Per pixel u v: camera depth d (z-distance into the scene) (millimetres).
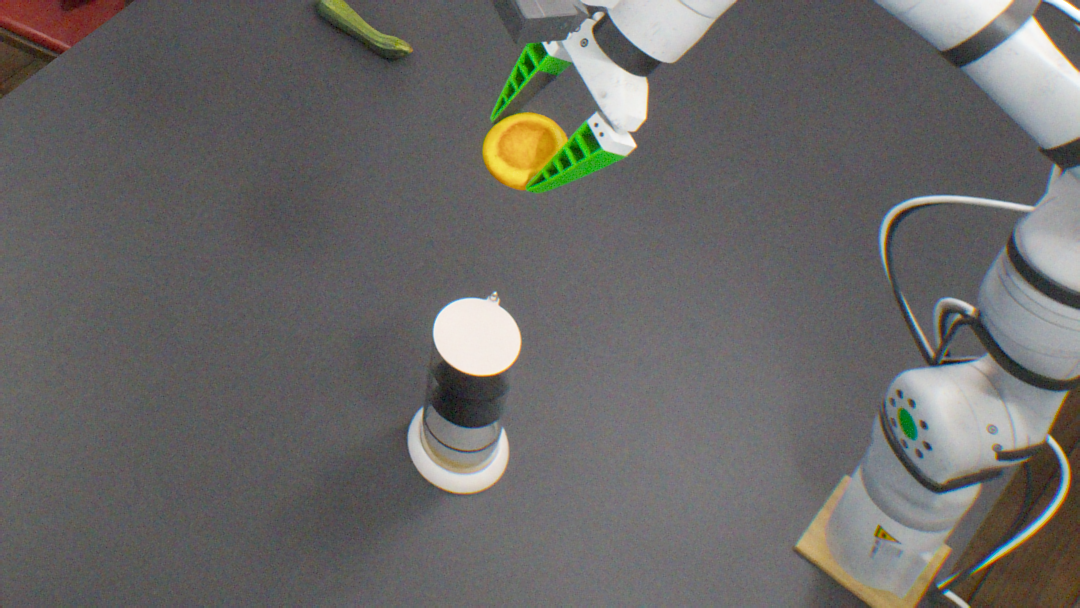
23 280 1886
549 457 1709
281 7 2214
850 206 1947
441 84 2102
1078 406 2576
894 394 1442
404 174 1991
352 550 1638
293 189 1977
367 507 1671
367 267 1889
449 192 1969
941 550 1632
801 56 2127
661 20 1184
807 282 1868
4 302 1864
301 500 1677
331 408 1754
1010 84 1105
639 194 1963
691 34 1191
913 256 1894
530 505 1671
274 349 1809
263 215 1948
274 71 2125
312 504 1674
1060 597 2363
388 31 2176
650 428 1733
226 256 1904
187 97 2093
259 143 2033
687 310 1841
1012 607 2351
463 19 2190
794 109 2060
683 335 1817
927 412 1392
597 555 1633
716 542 1643
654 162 1999
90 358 1806
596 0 1200
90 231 1936
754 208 1946
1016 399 1386
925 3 1109
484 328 1549
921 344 1448
